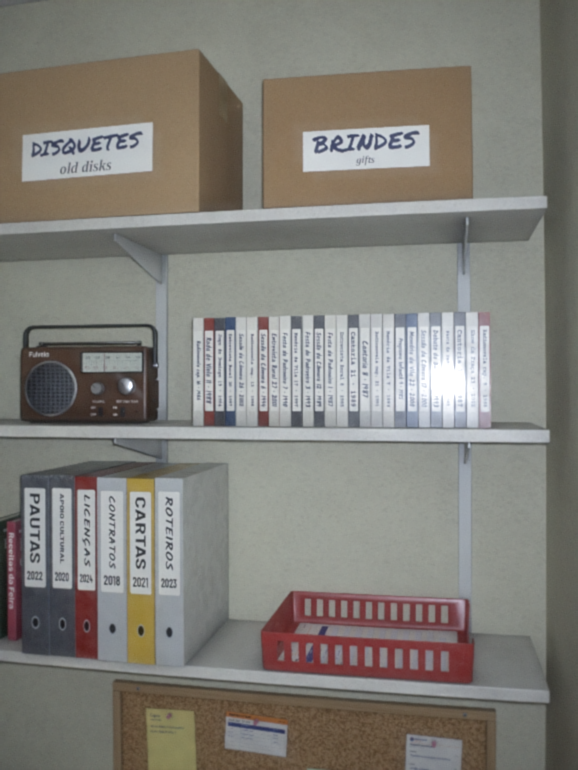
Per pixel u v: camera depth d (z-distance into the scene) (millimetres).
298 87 1216
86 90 1289
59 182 1298
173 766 1507
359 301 1461
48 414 1368
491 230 1294
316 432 1195
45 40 1604
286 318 1251
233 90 1518
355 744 1435
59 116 1300
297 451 1481
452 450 1422
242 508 1501
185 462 1526
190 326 1528
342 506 1462
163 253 1508
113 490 1254
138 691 1518
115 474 1306
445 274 1429
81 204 1288
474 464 1413
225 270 1515
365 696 1447
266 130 1223
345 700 1439
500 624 1399
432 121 1180
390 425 1216
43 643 1277
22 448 1599
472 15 1426
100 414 1353
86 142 1287
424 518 1430
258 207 1504
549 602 1339
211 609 1376
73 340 1579
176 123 1249
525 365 1398
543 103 1374
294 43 1494
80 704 1565
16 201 1317
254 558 1495
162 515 1237
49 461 1586
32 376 1374
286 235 1336
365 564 1451
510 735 1392
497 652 1288
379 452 1449
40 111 1309
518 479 1397
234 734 1482
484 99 1419
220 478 1438
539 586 1386
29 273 1602
